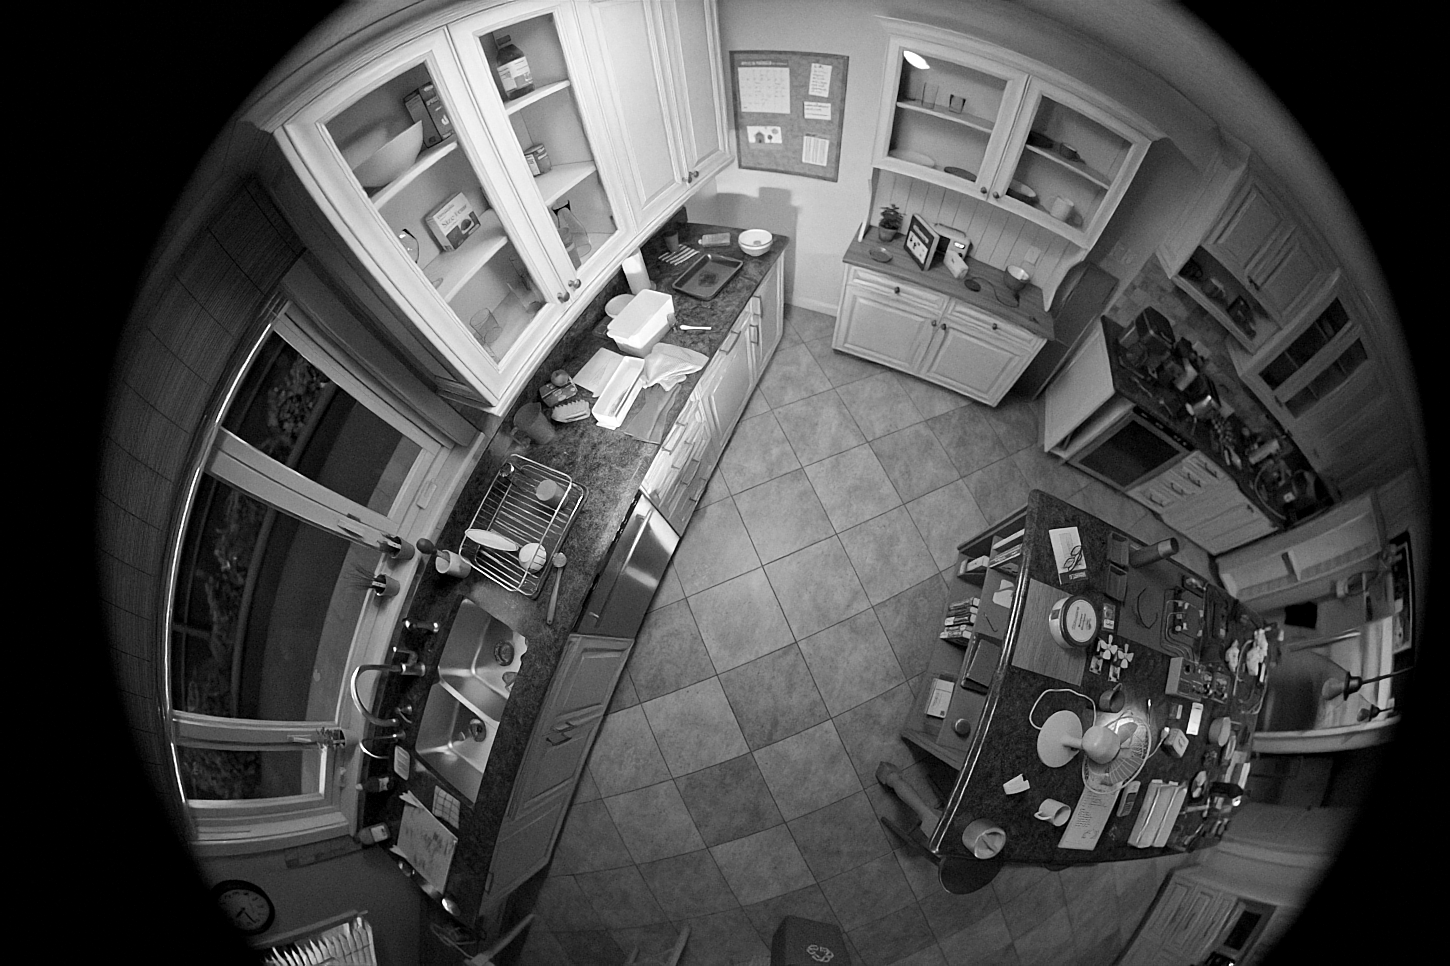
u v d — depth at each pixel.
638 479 1.371
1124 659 1.033
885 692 1.936
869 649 2.011
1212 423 1.396
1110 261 1.346
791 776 1.809
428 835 0.902
